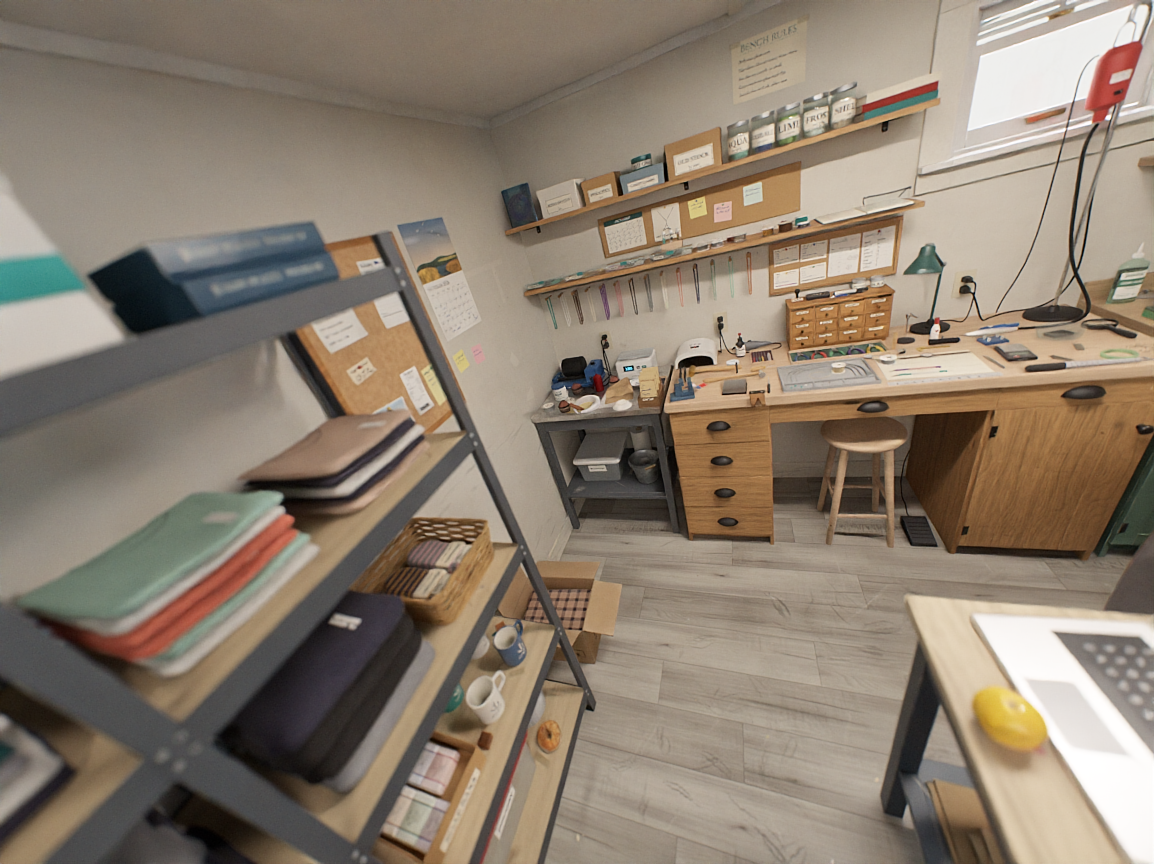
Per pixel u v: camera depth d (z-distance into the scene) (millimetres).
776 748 1369
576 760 1487
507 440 1957
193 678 526
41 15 662
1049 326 1534
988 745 604
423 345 900
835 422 1865
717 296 2061
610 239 2062
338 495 757
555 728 1431
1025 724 566
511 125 1935
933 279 1758
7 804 397
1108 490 1455
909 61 1449
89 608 490
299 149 1092
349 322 1187
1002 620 724
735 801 1282
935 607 787
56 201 696
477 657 1332
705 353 2013
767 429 1729
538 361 2307
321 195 1142
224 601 569
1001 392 1393
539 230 2152
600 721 1578
